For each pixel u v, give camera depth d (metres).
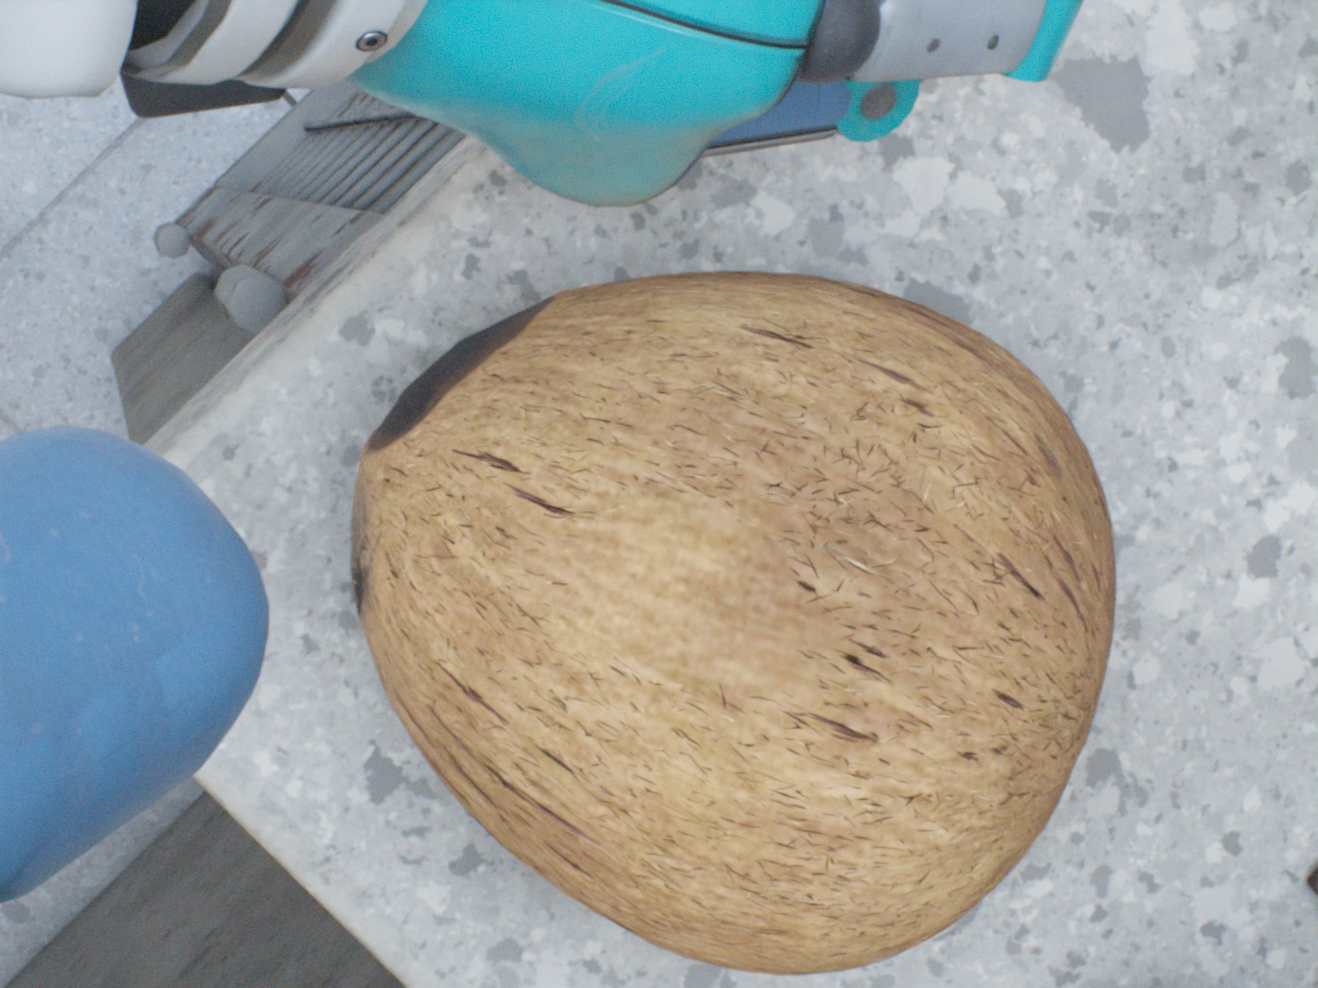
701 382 0.415
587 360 0.424
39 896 1.349
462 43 0.343
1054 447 0.426
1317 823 0.537
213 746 0.125
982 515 0.407
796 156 0.503
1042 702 0.414
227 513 0.490
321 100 1.262
